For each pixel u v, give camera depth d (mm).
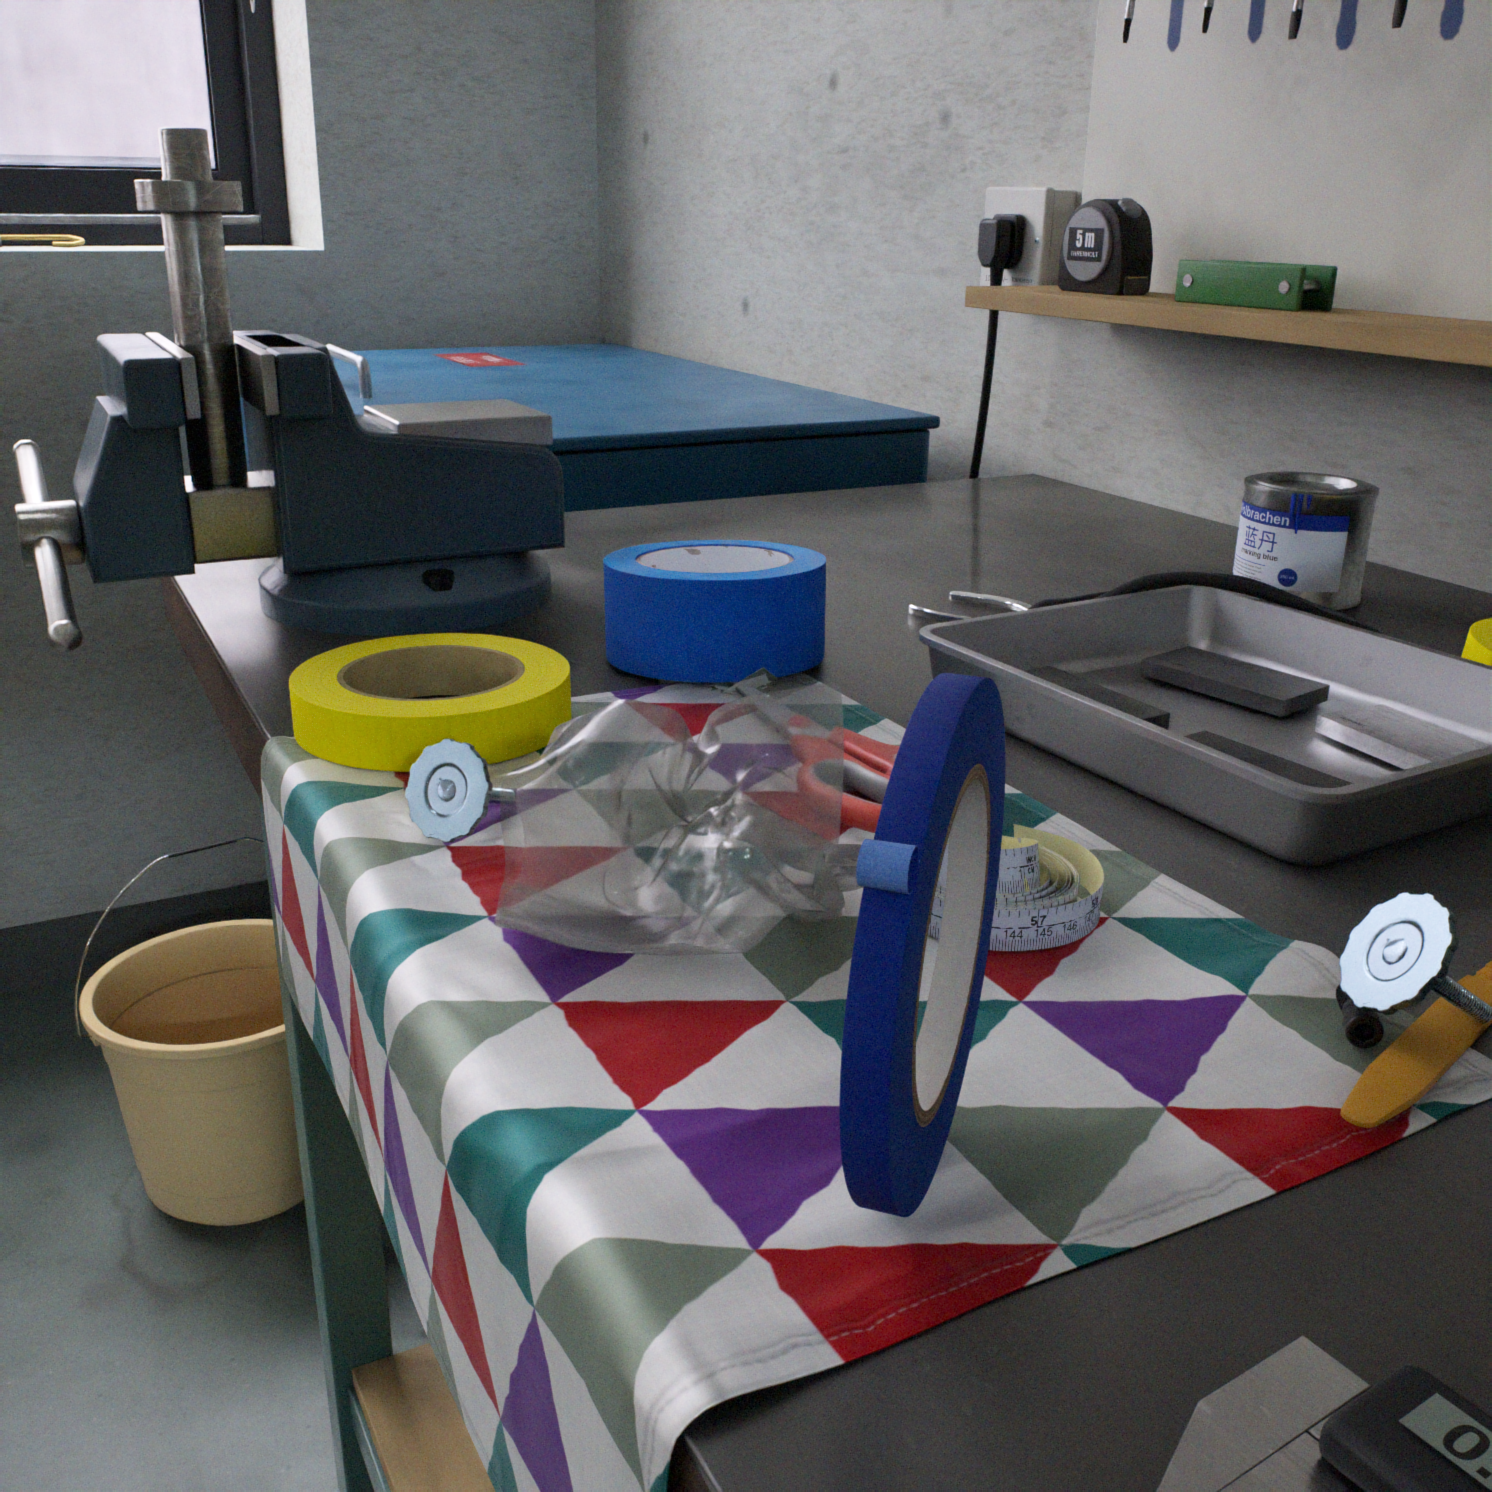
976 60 1292
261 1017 1743
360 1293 1152
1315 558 851
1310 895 500
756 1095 381
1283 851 519
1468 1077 393
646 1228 326
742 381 1562
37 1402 1353
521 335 2103
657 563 757
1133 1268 321
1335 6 932
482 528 821
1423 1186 350
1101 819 560
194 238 732
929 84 1359
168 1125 1513
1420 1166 357
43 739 1971
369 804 554
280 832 597
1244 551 881
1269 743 638
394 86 1916
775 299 1678
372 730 585
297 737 616
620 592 705
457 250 2022
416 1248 452
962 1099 381
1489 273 866
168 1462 1291
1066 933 459
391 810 552
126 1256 1544
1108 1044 407
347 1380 1173
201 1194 1550
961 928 368
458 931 462
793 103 1578
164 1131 1519
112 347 738
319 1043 605
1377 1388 267
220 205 725
